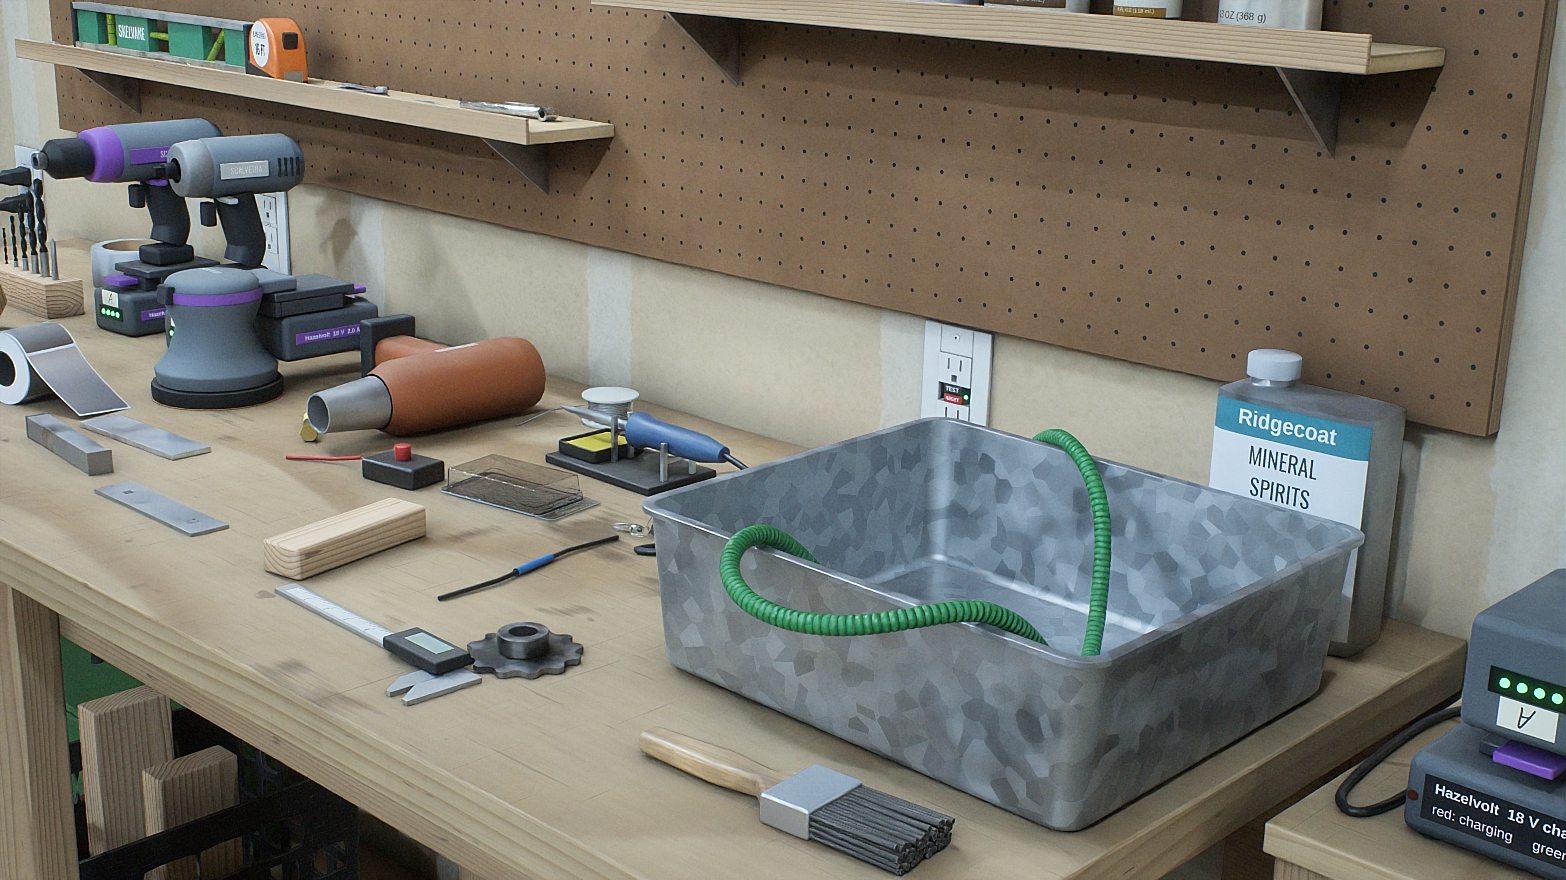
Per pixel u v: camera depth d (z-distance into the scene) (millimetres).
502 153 1837
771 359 1749
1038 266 1494
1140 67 1397
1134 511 1304
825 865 992
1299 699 1197
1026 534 1369
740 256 1720
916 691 1075
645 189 1791
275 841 2361
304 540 1380
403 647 1226
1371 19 1269
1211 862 1514
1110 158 1430
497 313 2019
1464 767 1014
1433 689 1297
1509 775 1004
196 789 1969
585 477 1629
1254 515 1241
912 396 1639
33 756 1593
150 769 1960
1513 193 1225
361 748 1142
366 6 2040
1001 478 1378
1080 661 982
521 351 1788
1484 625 983
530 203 1912
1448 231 1260
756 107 1672
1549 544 1275
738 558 1082
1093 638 1233
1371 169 1288
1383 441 1252
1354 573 1267
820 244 1650
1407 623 1351
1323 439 1258
